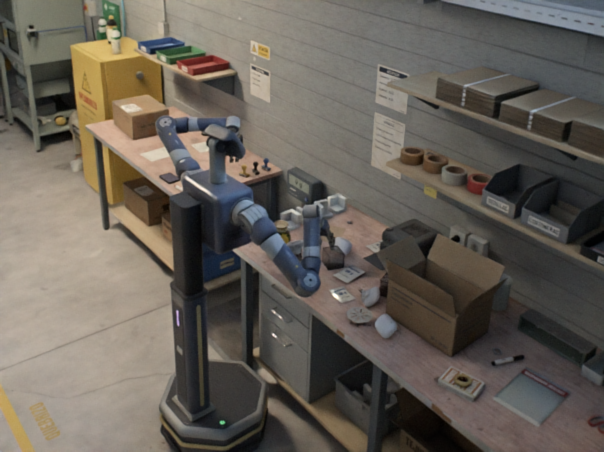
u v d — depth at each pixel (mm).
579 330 2745
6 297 4347
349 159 3676
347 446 3081
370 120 3471
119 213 5022
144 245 4955
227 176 2906
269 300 3390
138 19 5404
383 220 3562
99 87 5019
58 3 6099
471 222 3078
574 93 2532
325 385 3343
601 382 2481
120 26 5693
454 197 2752
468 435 2287
